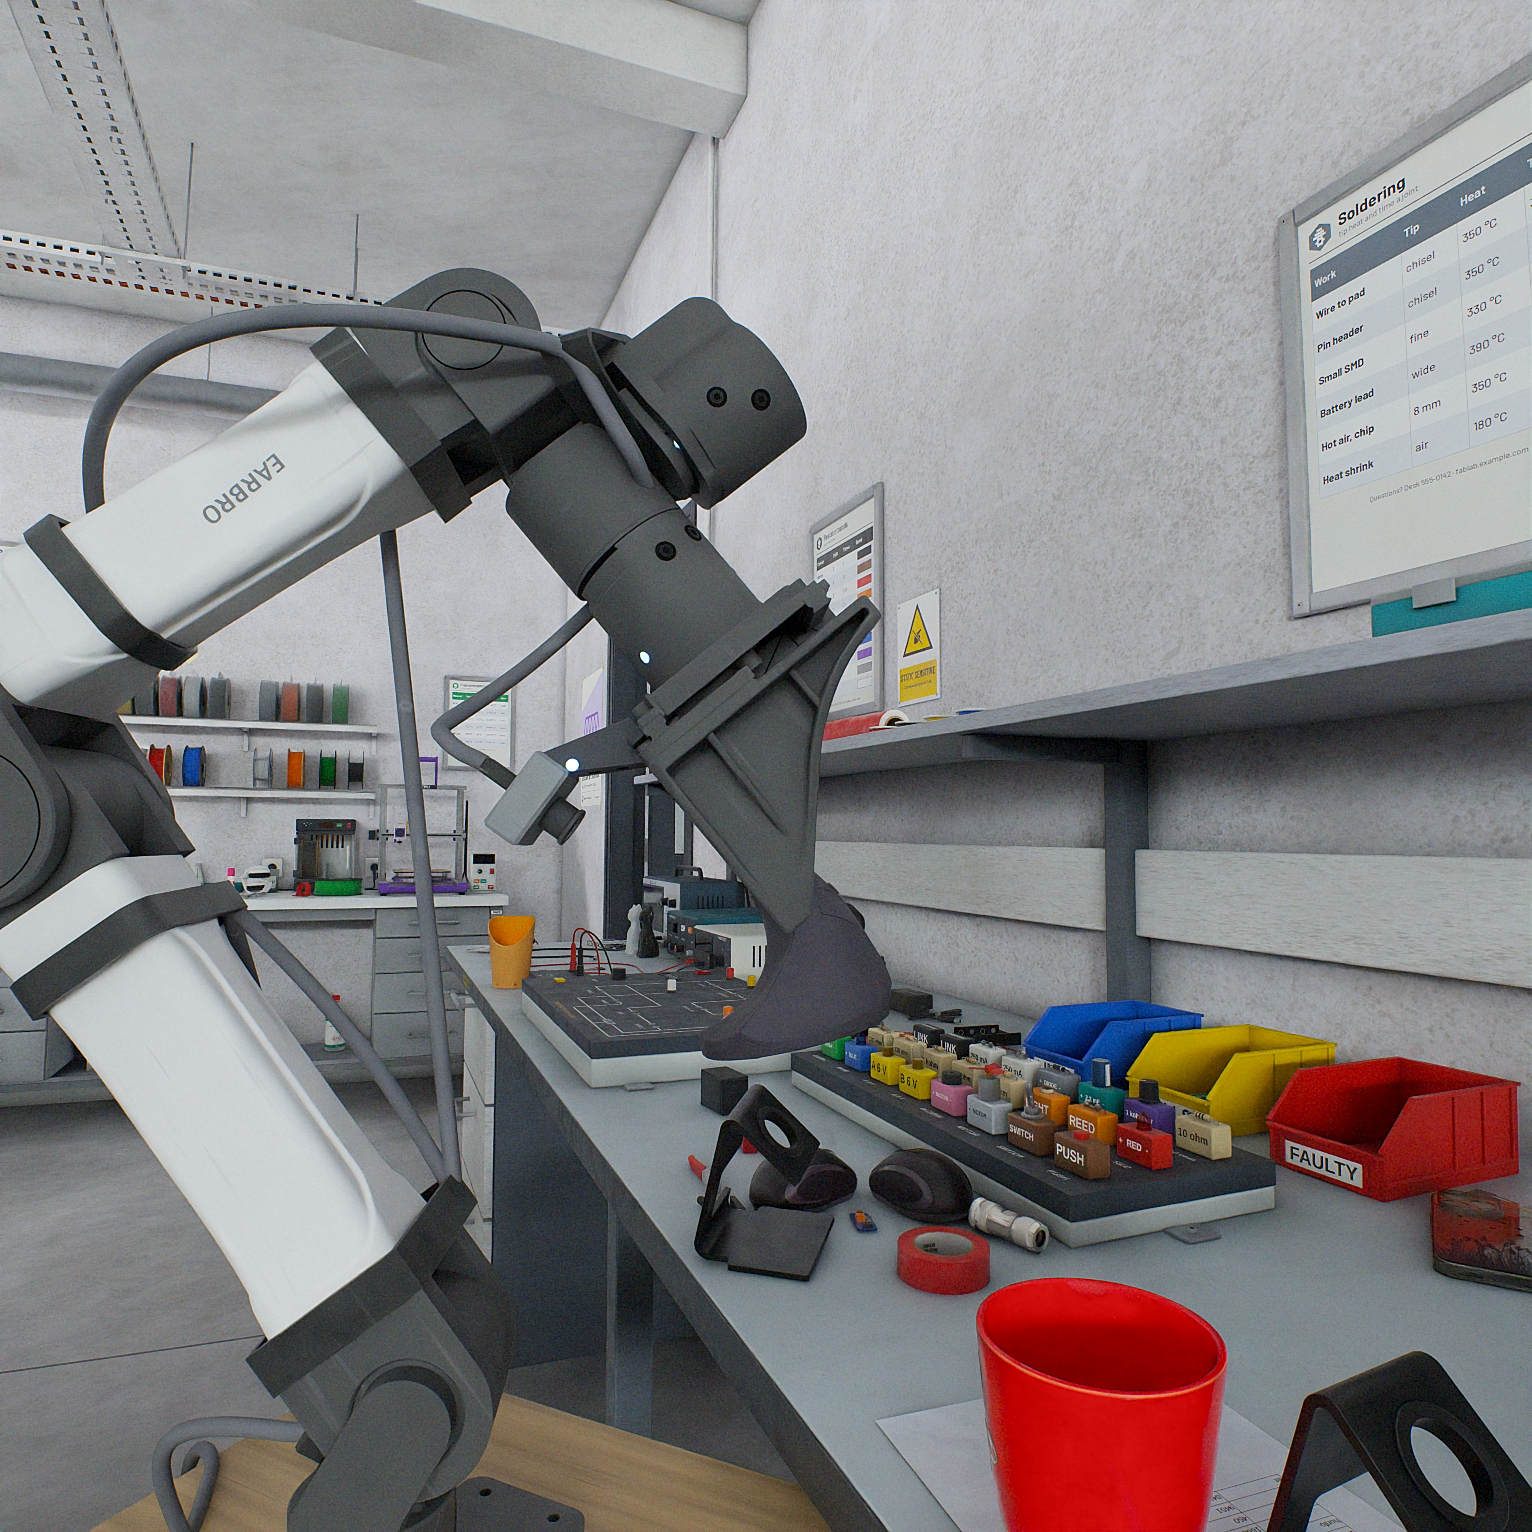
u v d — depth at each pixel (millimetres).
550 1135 1979
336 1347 354
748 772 370
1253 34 1175
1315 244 1086
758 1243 655
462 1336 364
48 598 368
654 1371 2162
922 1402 486
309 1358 353
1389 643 690
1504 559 888
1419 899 925
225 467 381
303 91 3098
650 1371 1007
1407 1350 531
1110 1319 405
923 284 1885
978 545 1692
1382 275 1011
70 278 3532
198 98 3122
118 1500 1703
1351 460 1041
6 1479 1748
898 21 2003
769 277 2628
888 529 1987
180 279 3413
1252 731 1157
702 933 1921
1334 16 1072
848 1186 754
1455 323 940
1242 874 1116
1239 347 1188
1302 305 1100
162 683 4254
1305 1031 1079
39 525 371
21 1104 4143
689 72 2766
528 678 5045
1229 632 1192
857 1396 491
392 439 377
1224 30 1216
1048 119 1541
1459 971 888
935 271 1845
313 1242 364
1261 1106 931
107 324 4432
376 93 3110
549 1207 1970
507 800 387
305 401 382
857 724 1724
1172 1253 661
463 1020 4177
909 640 1890
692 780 368
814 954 368
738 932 1836
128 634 373
